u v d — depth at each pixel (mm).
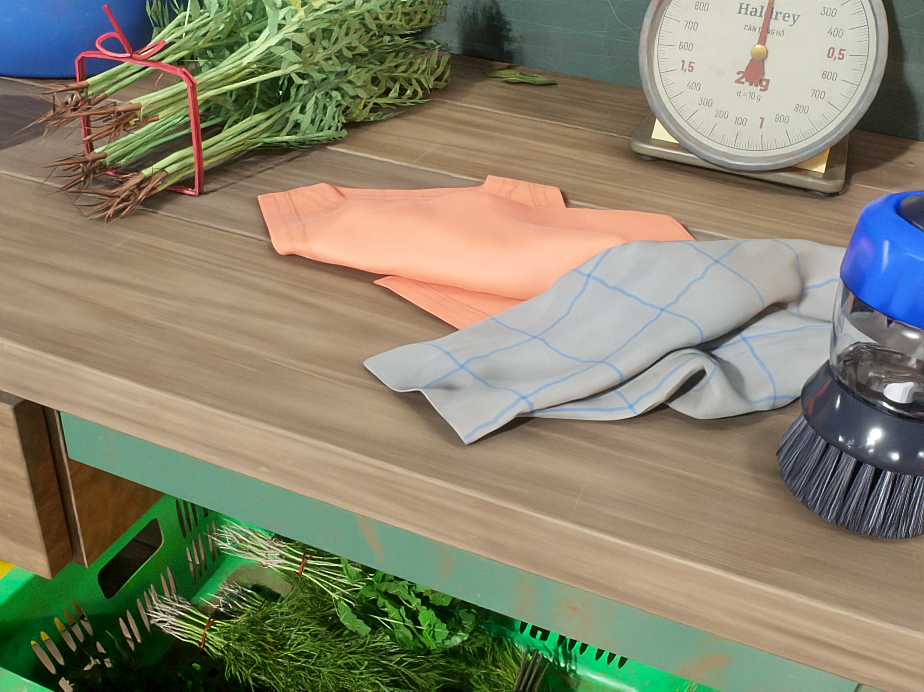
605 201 567
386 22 630
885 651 295
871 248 288
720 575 305
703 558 310
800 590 300
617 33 794
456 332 417
